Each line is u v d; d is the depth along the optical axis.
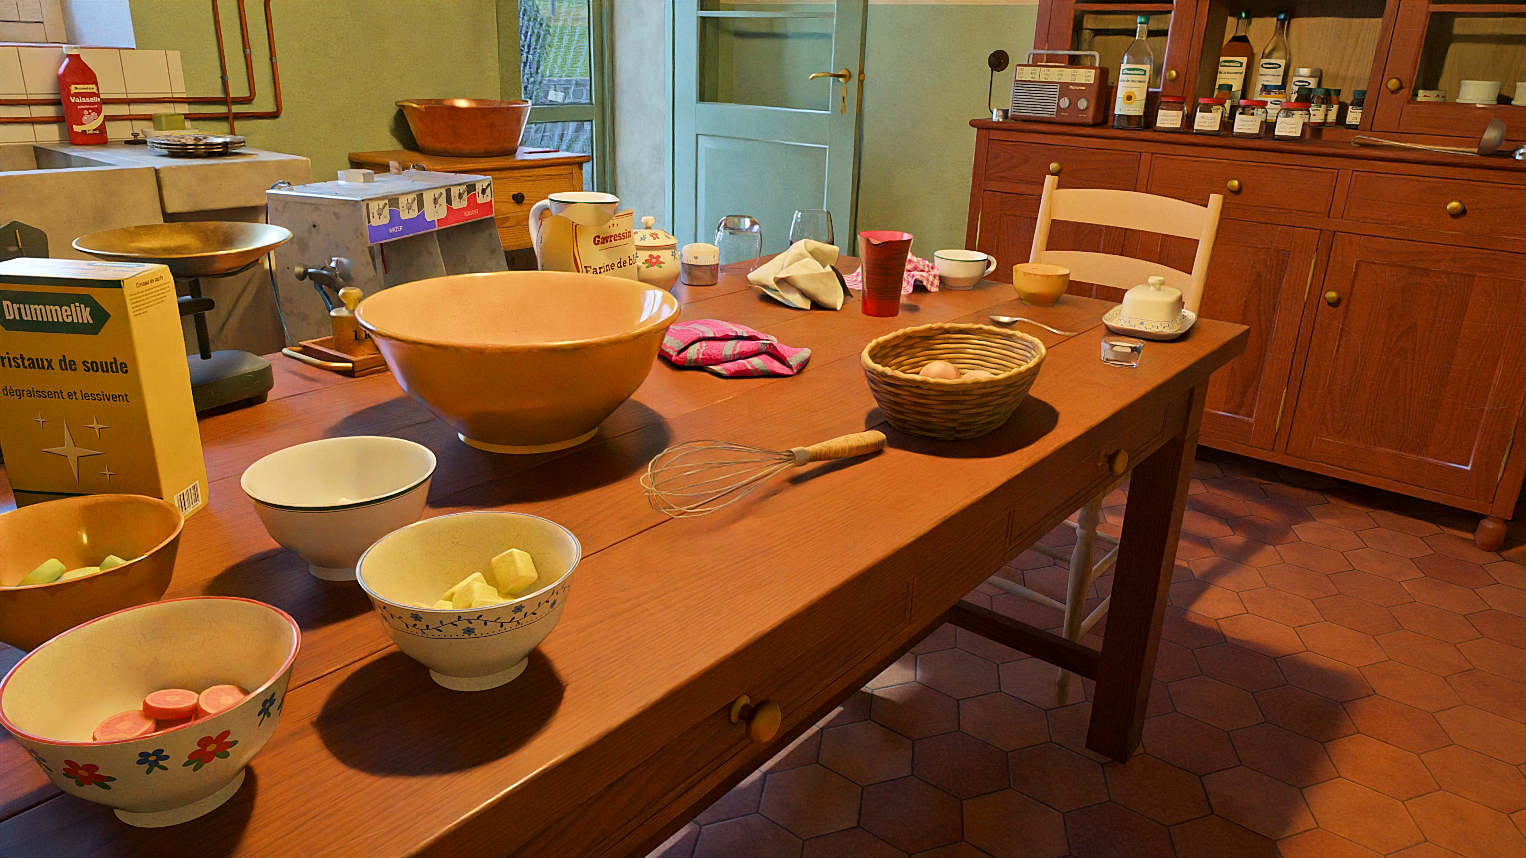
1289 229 2.682
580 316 1.122
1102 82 2.962
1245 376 2.845
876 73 3.866
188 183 2.176
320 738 0.570
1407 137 2.656
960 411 1.012
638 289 1.092
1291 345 2.749
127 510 0.681
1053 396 1.195
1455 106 2.578
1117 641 1.708
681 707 0.636
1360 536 2.655
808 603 0.729
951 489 0.928
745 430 1.054
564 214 1.218
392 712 0.594
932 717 1.866
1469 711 1.940
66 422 0.768
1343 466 2.743
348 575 0.736
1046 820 1.623
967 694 1.938
